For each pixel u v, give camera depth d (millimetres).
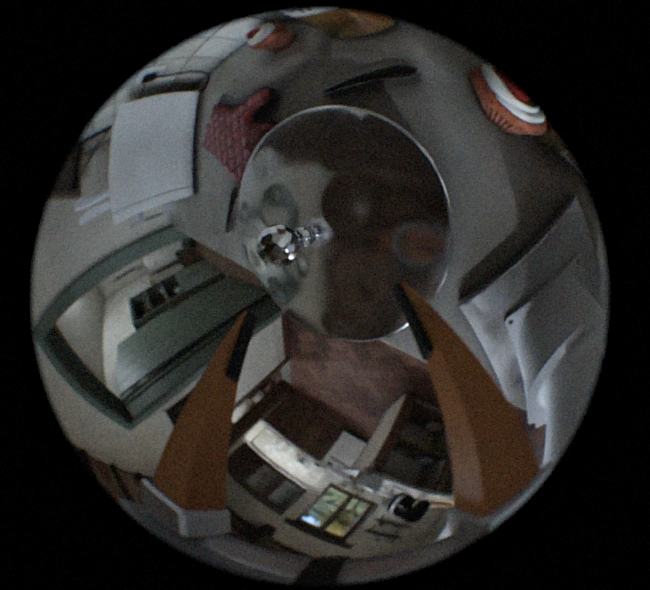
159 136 187
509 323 112
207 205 380
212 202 358
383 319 126
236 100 170
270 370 2293
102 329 1549
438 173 64
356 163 83
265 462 2251
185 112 193
